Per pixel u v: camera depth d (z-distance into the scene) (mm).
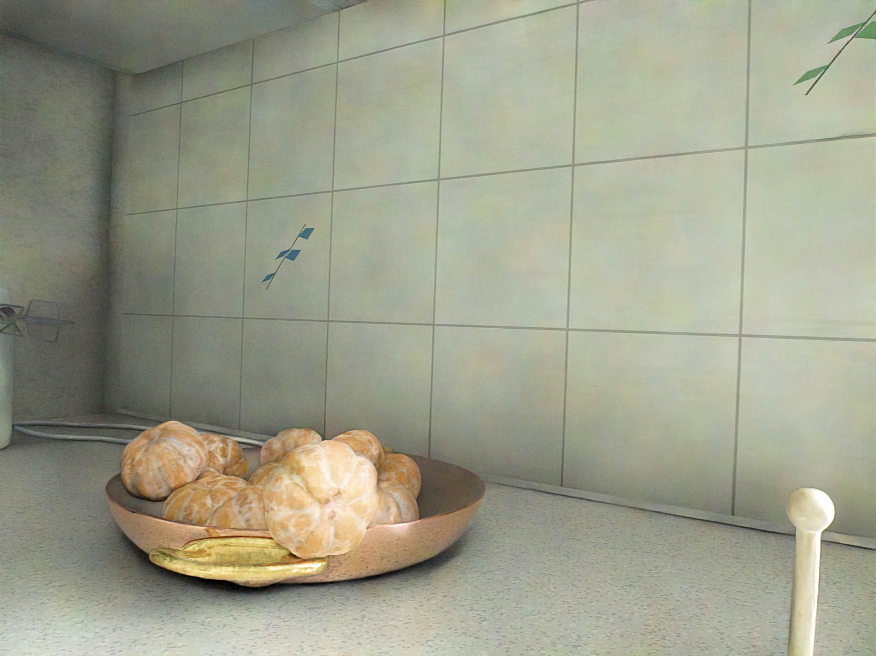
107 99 1116
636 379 620
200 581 409
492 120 709
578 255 654
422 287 756
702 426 587
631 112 626
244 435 912
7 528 490
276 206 889
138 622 350
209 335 962
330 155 836
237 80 937
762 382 561
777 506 553
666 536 533
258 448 621
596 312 643
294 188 871
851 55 527
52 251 1054
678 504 597
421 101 760
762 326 562
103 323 1124
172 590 393
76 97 1075
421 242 757
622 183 630
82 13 858
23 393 1026
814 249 541
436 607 384
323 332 838
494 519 566
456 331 730
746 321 569
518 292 689
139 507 507
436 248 746
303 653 325
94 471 681
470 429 718
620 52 633
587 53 651
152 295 1040
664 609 391
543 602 396
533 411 678
